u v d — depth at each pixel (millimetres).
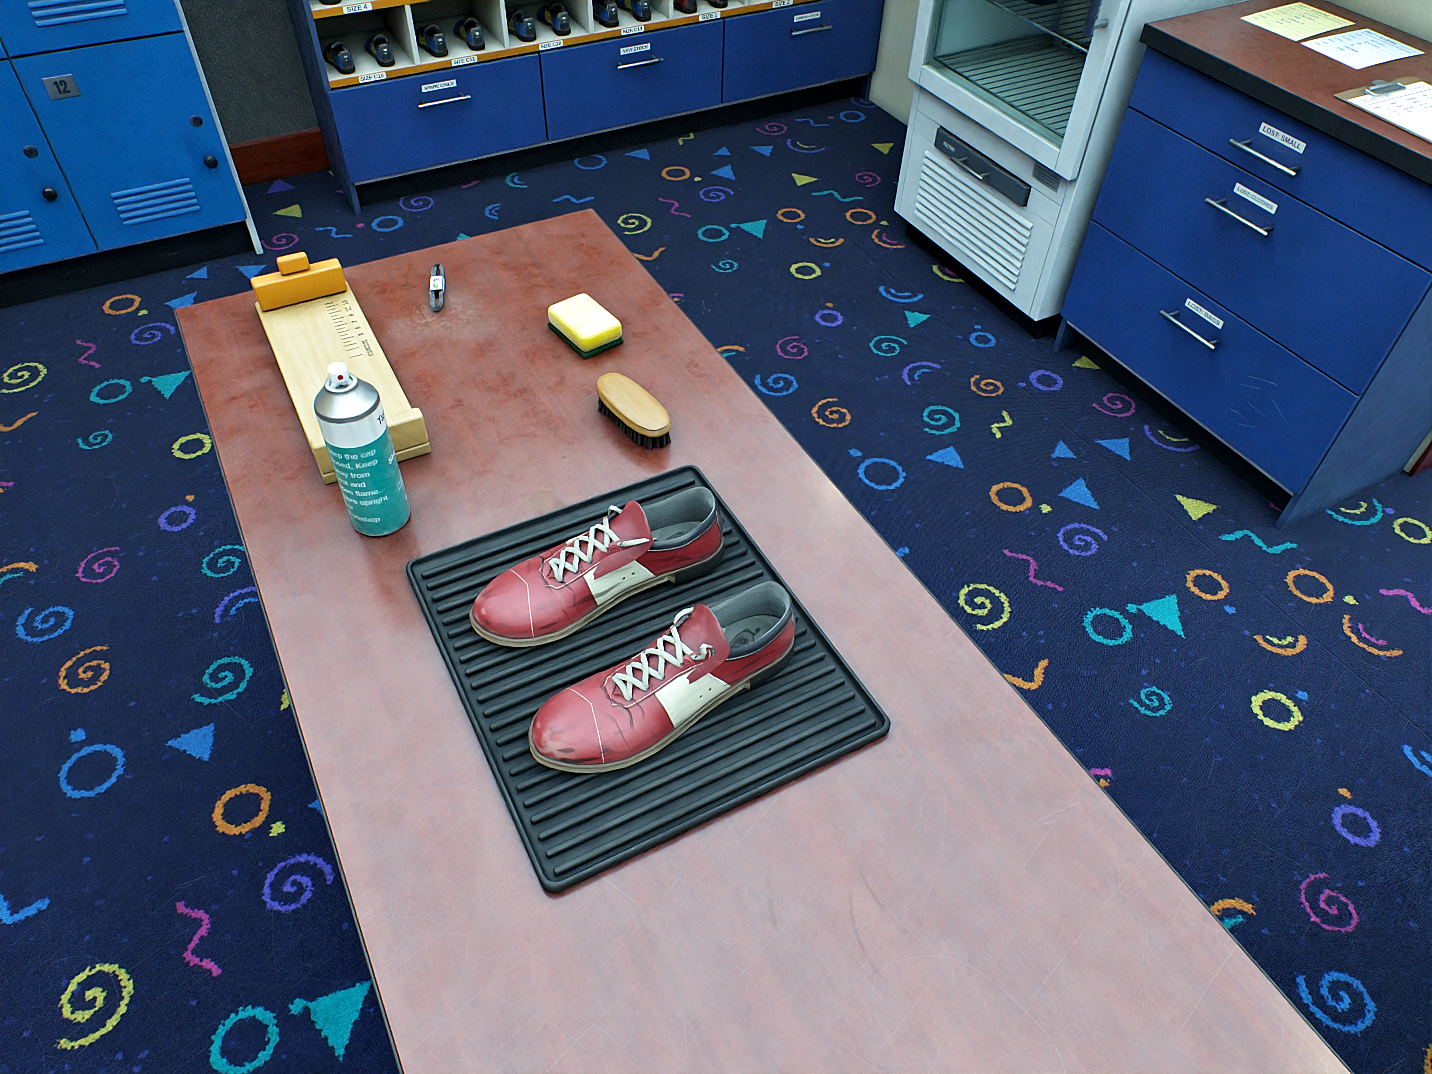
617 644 1039
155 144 2838
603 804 915
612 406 1269
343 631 1058
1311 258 2124
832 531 1170
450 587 1096
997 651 2176
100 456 2545
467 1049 783
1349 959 1738
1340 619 2255
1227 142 2207
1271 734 2045
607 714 930
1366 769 1994
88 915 1750
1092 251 2649
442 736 974
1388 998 1694
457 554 1129
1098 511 2475
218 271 3126
